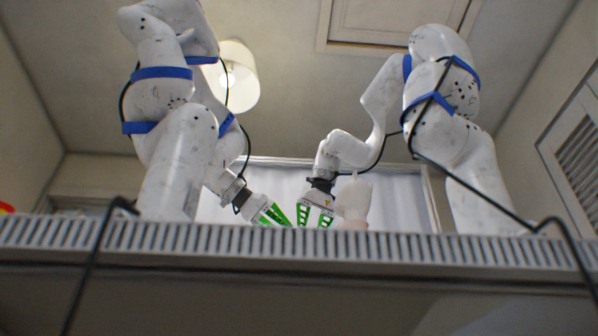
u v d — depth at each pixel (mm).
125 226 490
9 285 601
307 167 1843
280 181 1815
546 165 1938
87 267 405
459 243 500
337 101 2249
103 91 2221
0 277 505
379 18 1883
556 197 1848
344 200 857
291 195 1762
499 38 1946
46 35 1970
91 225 488
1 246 460
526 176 2088
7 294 625
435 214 1691
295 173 1840
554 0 1803
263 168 1848
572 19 1826
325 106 2277
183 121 722
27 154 2189
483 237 503
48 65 2100
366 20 1891
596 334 713
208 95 1006
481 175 688
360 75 2117
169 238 479
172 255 468
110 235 481
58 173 2479
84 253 468
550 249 497
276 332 730
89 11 1874
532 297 525
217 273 496
